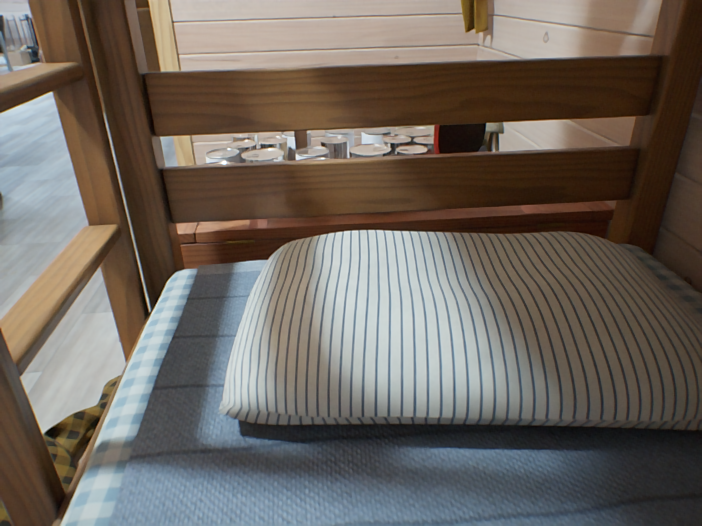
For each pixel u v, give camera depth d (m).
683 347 0.578
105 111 0.897
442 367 0.571
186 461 0.576
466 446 0.588
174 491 0.541
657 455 0.570
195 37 2.115
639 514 0.508
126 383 0.712
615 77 0.966
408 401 0.566
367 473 0.558
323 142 1.351
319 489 0.542
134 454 0.585
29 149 3.698
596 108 0.990
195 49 2.135
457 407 0.562
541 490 0.535
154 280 1.052
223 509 0.523
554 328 0.598
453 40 2.201
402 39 2.182
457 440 0.596
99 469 0.585
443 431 0.608
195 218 1.025
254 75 0.913
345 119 0.961
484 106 0.971
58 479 0.657
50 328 0.670
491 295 0.657
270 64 2.185
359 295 0.647
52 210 2.646
